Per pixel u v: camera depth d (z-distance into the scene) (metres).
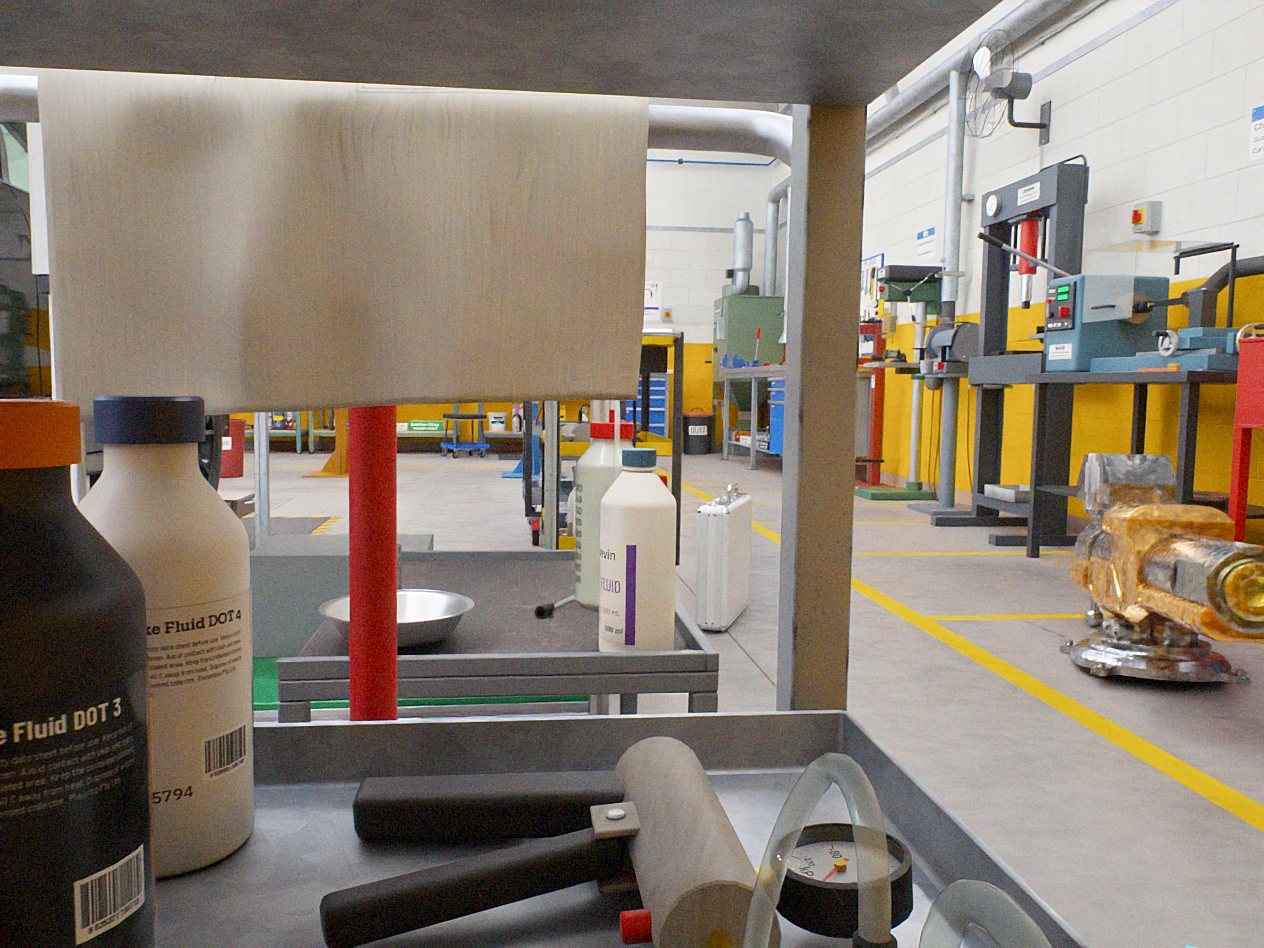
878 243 7.812
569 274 0.565
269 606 1.791
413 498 6.312
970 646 2.849
